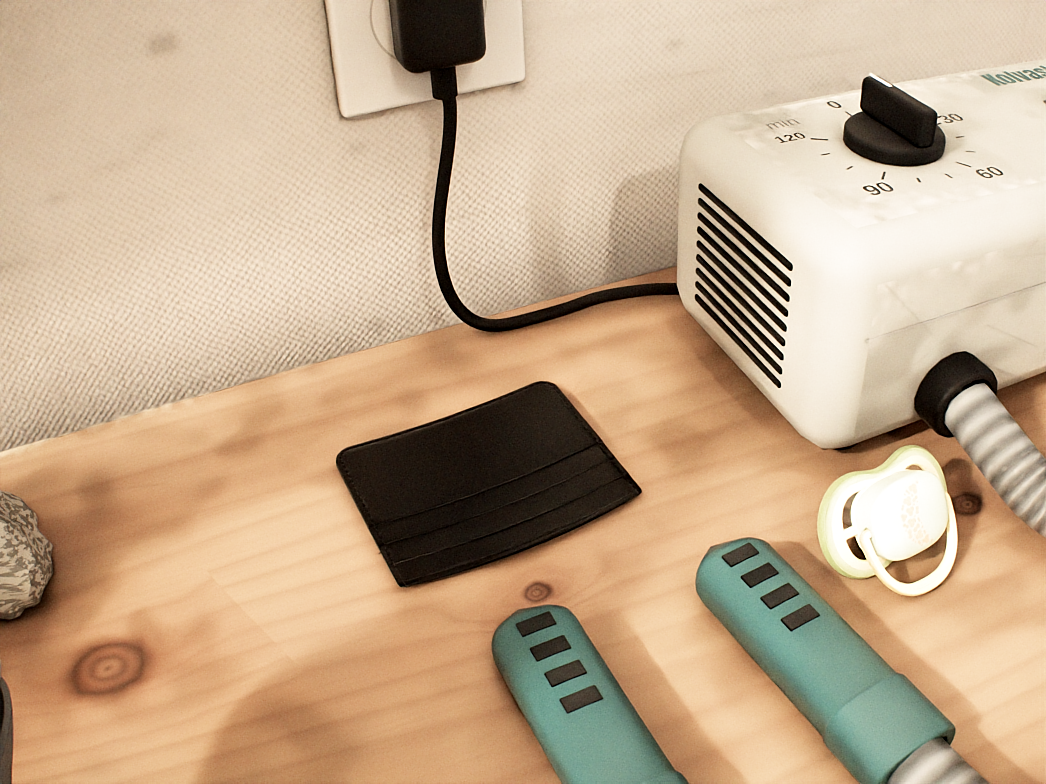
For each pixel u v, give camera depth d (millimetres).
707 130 433
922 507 362
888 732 297
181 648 347
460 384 466
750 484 415
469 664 346
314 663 345
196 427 443
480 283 524
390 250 491
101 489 411
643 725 306
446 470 413
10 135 378
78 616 356
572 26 467
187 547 386
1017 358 428
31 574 342
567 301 517
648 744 298
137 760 309
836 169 401
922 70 571
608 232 541
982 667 341
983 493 408
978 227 378
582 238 536
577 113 494
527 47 463
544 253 531
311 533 394
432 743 321
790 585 344
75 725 318
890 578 360
